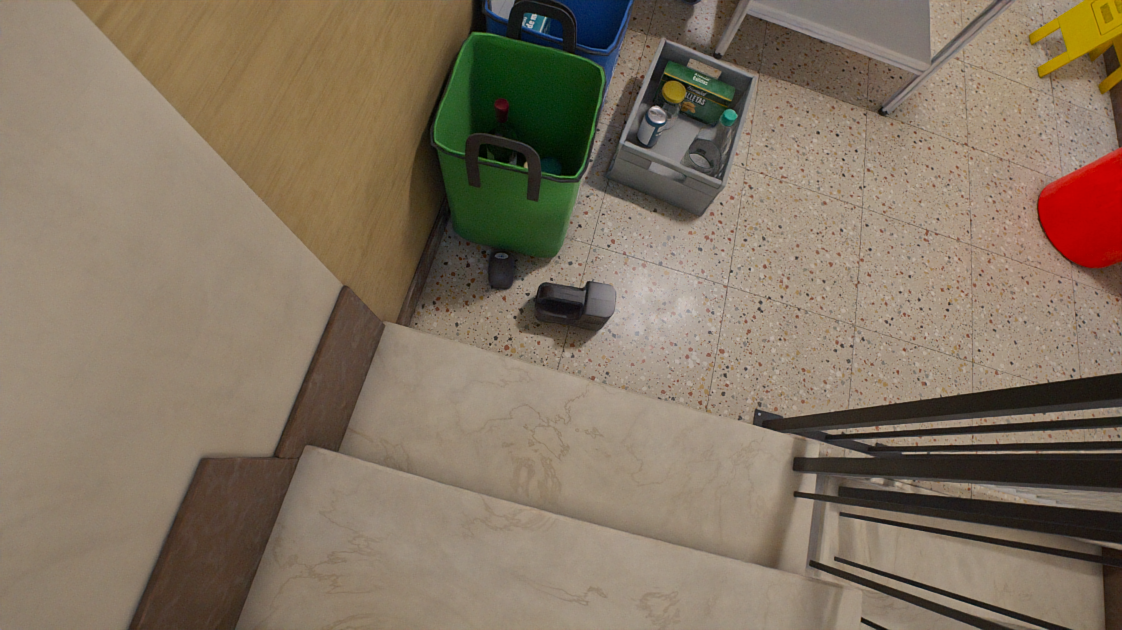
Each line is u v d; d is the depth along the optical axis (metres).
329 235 0.675
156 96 0.342
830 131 1.527
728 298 1.314
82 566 0.389
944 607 0.605
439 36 0.857
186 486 0.504
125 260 0.357
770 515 0.994
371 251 0.845
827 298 1.354
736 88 1.385
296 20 0.470
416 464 0.937
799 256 1.380
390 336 0.999
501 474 0.952
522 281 1.253
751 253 1.362
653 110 1.303
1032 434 1.320
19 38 0.248
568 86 1.042
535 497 0.948
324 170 0.611
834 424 0.939
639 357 1.236
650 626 0.750
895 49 1.357
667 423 1.021
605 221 1.331
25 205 0.276
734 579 0.786
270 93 0.465
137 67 0.321
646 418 1.019
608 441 0.996
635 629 0.747
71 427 0.347
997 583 1.363
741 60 1.562
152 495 0.454
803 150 1.490
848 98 1.579
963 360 1.357
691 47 1.550
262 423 0.632
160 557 0.484
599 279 1.281
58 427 0.336
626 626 0.746
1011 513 0.879
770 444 1.036
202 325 0.464
